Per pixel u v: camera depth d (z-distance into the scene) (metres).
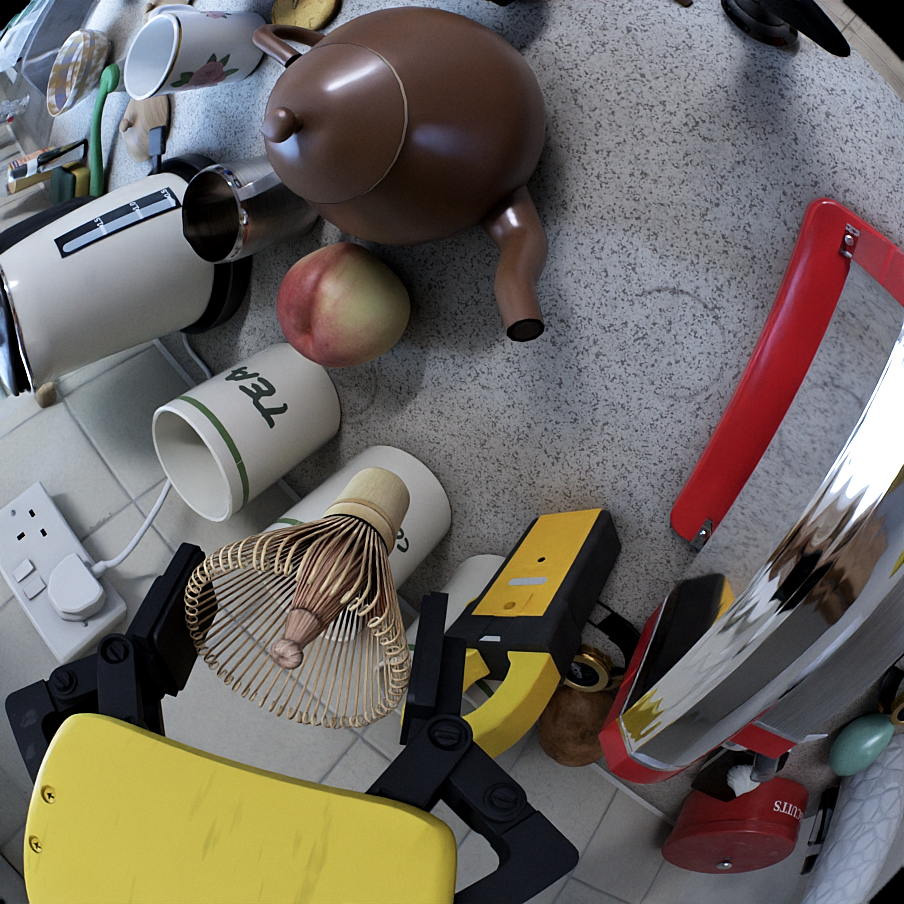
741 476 0.280
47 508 0.372
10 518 0.345
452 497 0.432
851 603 0.106
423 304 0.355
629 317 0.287
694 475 0.299
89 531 0.414
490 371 0.356
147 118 0.365
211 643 0.426
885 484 0.089
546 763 0.512
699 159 0.216
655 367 0.294
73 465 0.434
